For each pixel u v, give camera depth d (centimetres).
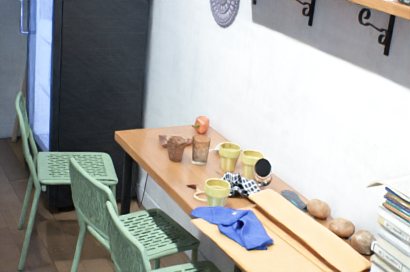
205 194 266.9
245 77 312.8
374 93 238.1
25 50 492.4
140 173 431.1
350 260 224.5
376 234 241.7
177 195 264.3
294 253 231.0
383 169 236.5
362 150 245.5
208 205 252.8
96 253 366.6
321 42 262.3
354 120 248.3
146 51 410.8
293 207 253.4
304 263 225.4
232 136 326.6
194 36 354.7
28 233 335.9
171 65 381.3
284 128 287.8
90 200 271.4
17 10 480.3
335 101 257.1
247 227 239.4
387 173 234.9
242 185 274.9
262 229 242.2
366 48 240.3
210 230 238.4
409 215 196.6
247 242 230.7
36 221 391.0
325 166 264.9
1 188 424.5
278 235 241.1
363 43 241.5
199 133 332.5
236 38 317.7
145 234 296.9
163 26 387.3
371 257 234.3
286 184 286.9
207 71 344.6
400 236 200.3
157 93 400.4
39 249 362.8
